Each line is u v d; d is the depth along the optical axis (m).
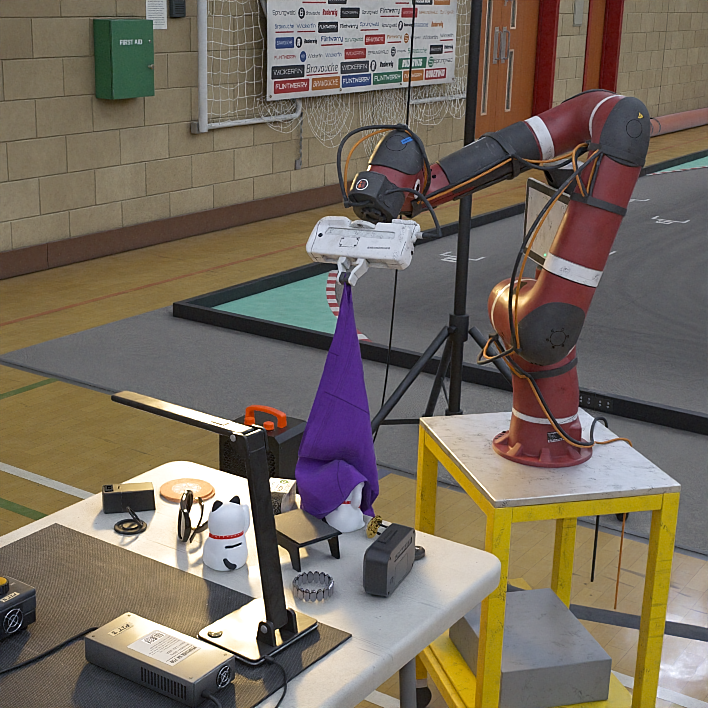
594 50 13.830
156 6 7.600
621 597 3.501
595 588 3.549
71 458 4.397
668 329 6.293
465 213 3.955
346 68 9.246
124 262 7.455
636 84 14.635
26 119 6.901
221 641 1.757
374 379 5.360
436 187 2.290
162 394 5.087
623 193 2.181
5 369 5.368
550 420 2.441
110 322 6.147
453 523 3.953
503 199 10.075
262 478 1.727
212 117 8.244
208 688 1.631
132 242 7.784
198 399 5.039
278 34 8.475
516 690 2.528
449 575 2.012
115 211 7.632
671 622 3.362
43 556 2.029
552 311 2.216
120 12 7.356
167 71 7.797
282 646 1.756
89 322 6.136
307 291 6.834
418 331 6.126
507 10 11.890
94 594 1.909
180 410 1.798
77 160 7.284
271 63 8.465
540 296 2.229
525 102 12.595
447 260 7.736
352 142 9.726
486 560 2.069
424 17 10.037
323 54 8.952
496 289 2.407
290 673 1.705
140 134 7.693
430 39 10.181
